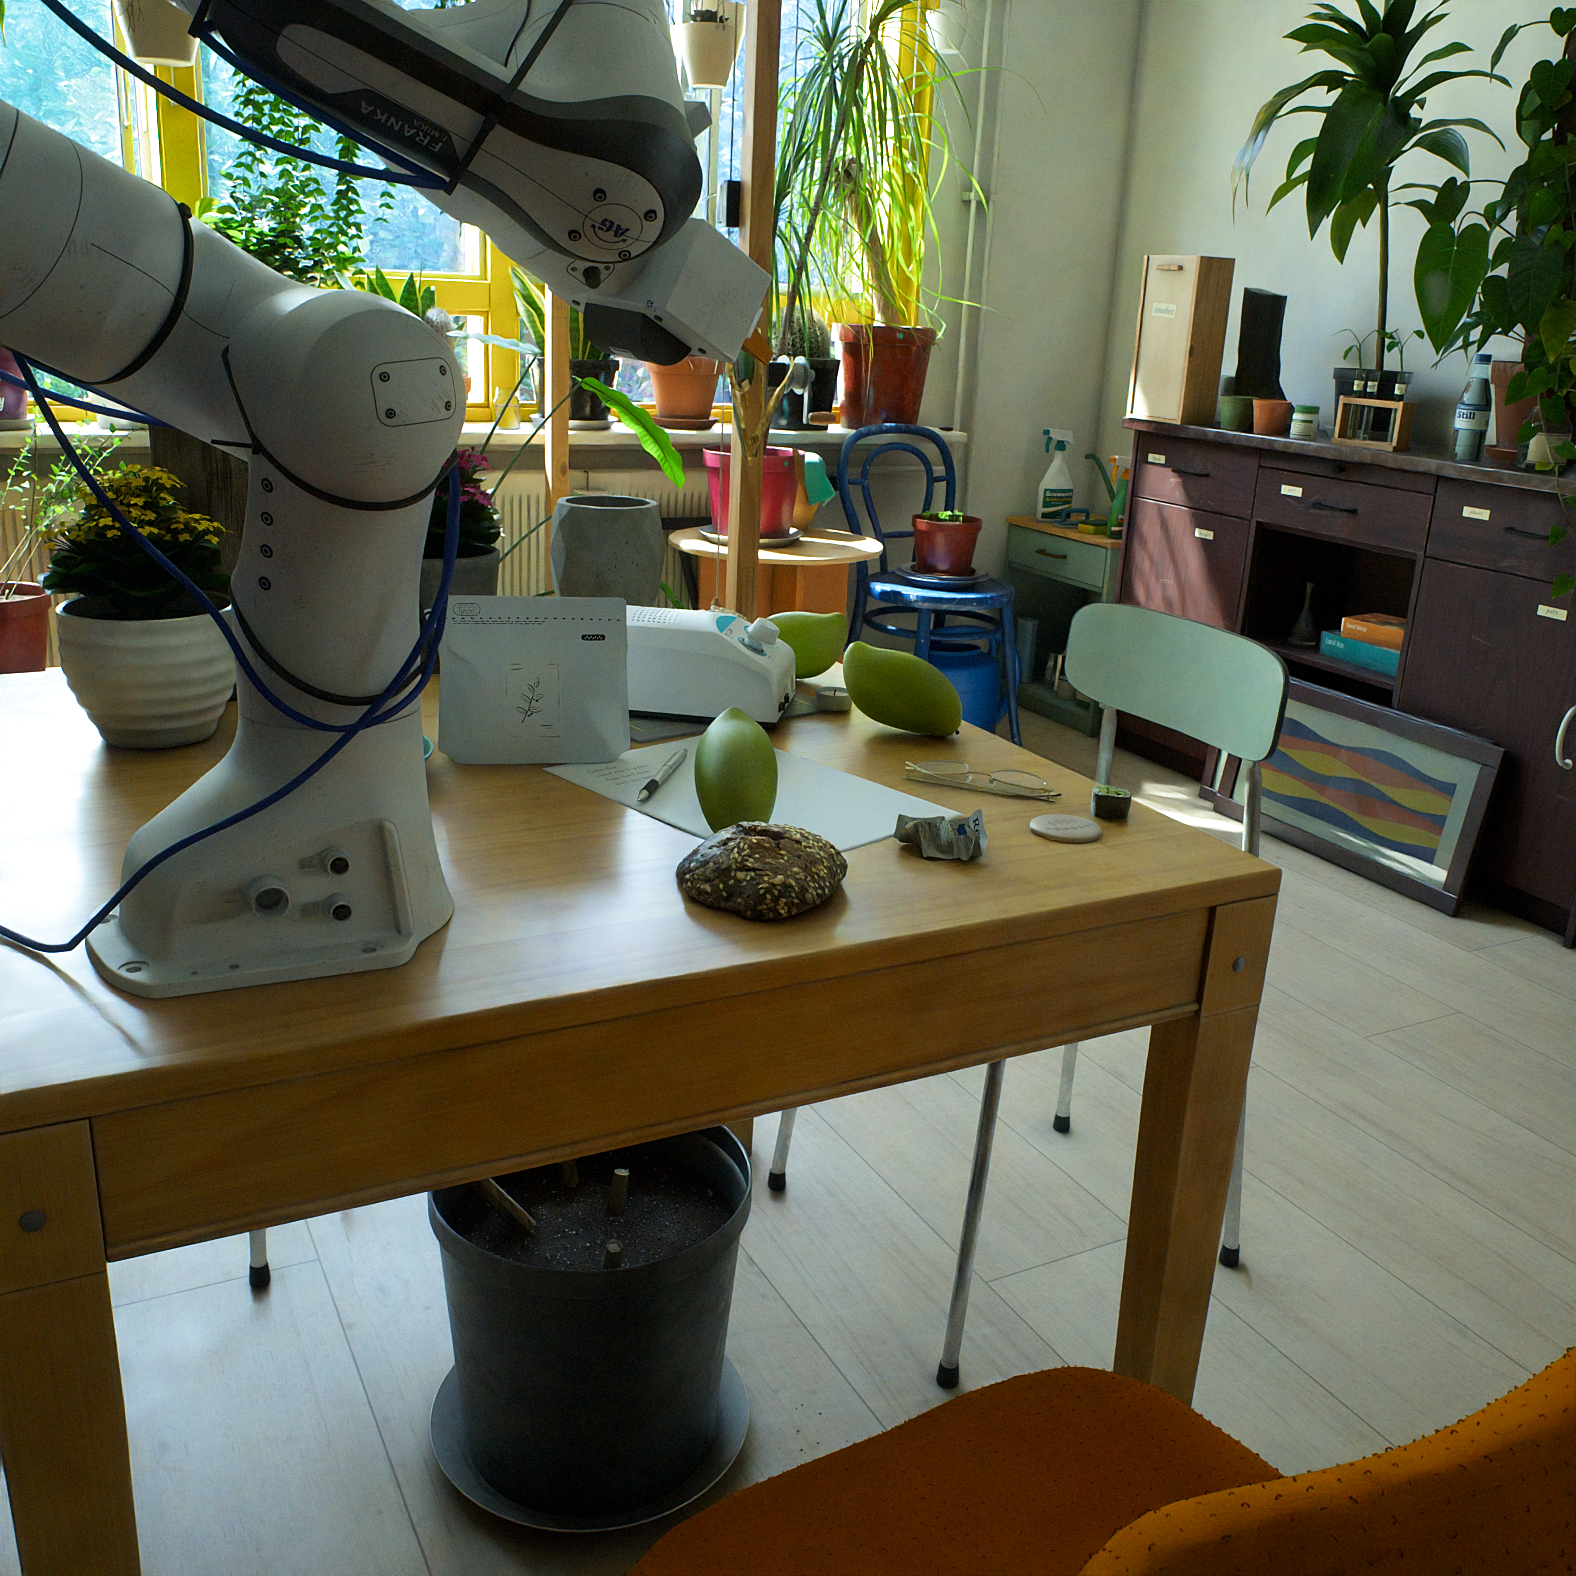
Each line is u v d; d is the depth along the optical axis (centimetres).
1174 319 362.9
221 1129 79.1
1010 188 415.0
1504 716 297.4
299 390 74.5
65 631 122.4
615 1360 135.6
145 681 122.0
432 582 151.8
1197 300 355.6
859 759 133.5
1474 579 300.2
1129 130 427.3
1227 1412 161.5
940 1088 226.8
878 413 394.7
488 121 71.9
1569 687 283.9
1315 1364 169.6
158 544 122.8
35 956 87.6
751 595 266.8
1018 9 399.5
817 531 374.0
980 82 396.8
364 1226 186.6
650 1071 91.0
